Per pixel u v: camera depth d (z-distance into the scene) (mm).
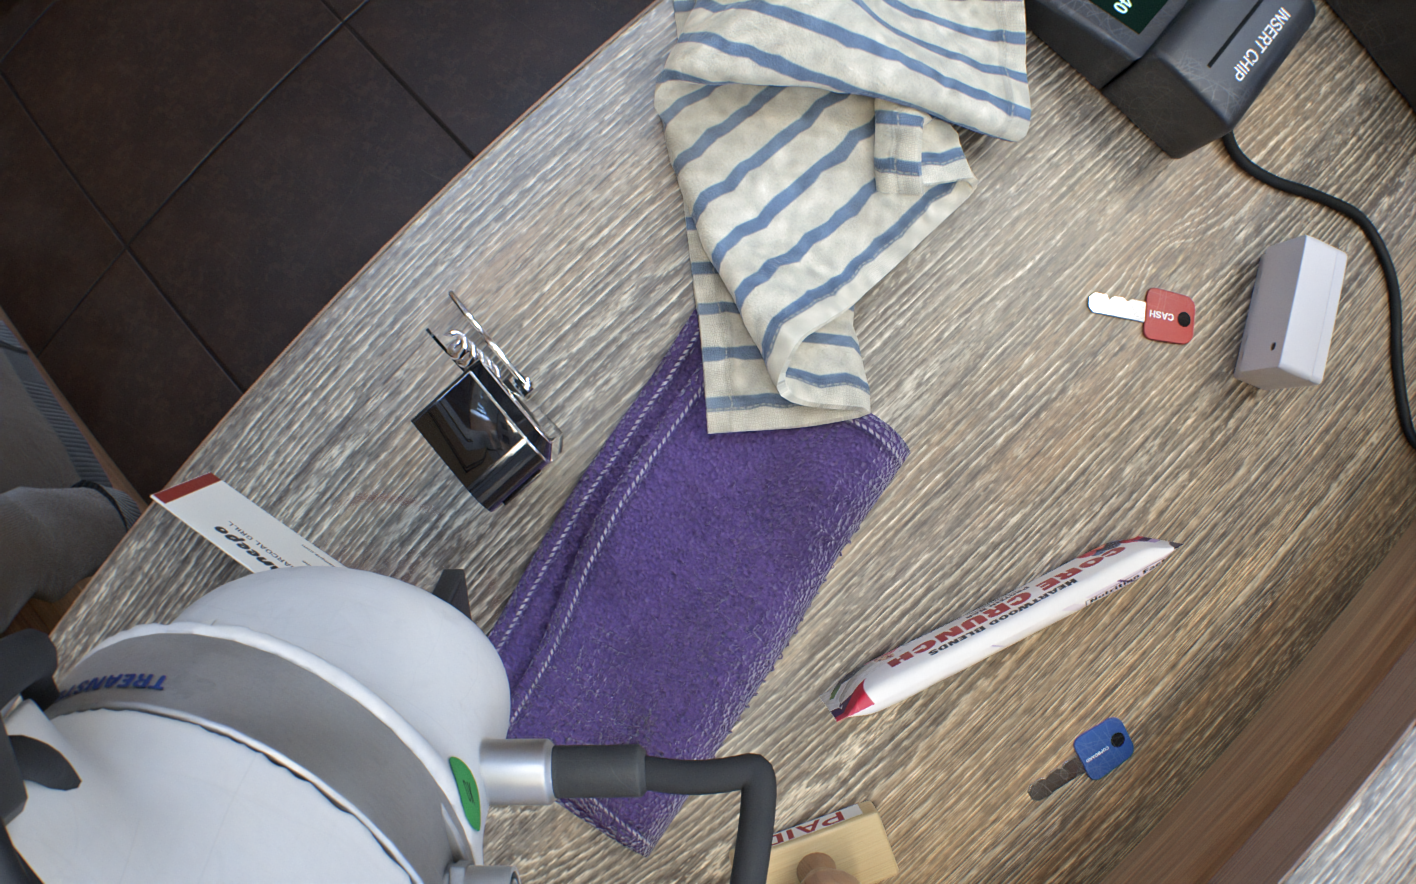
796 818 445
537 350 426
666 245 432
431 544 422
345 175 1242
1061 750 460
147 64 1194
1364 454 477
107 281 1198
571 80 424
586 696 421
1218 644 469
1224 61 398
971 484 451
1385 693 321
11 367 740
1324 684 446
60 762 86
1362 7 445
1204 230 463
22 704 95
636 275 430
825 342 426
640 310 431
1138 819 466
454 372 421
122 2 1183
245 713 125
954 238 447
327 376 414
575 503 424
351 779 129
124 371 1206
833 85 399
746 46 392
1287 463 471
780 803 443
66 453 759
